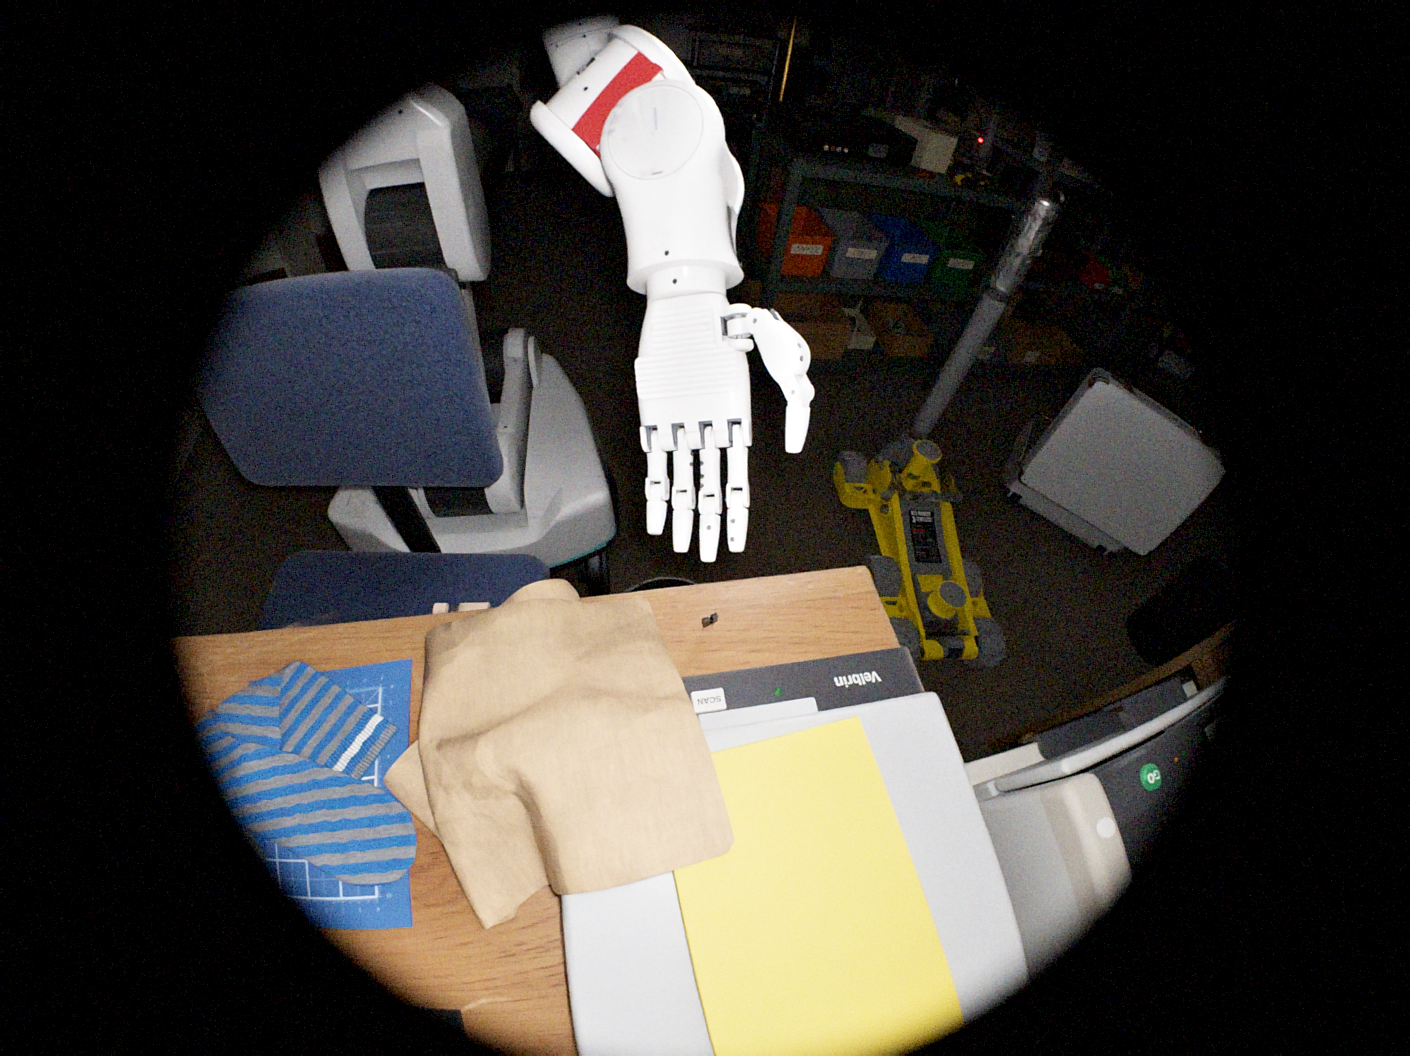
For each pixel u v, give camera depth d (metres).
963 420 1.791
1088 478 1.265
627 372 1.727
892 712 0.308
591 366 1.727
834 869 0.239
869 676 0.337
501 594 0.696
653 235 0.270
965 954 0.229
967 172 1.329
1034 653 1.242
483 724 0.295
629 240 0.284
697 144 0.246
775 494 1.465
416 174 0.576
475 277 0.690
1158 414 1.068
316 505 1.266
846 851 0.245
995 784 0.392
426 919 0.252
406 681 0.329
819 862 0.241
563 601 0.355
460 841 0.256
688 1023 0.204
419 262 0.636
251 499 1.252
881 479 1.348
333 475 0.570
